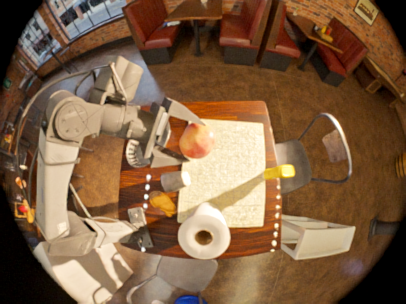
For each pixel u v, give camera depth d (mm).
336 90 1716
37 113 1200
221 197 497
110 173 1262
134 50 2185
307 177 789
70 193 1052
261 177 522
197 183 521
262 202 481
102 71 148
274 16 1043
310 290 548
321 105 1569
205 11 1261
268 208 473
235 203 485
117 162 1314
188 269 580
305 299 478
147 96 1655
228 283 792
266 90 1652
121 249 919
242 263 893
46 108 86
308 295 506
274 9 995
